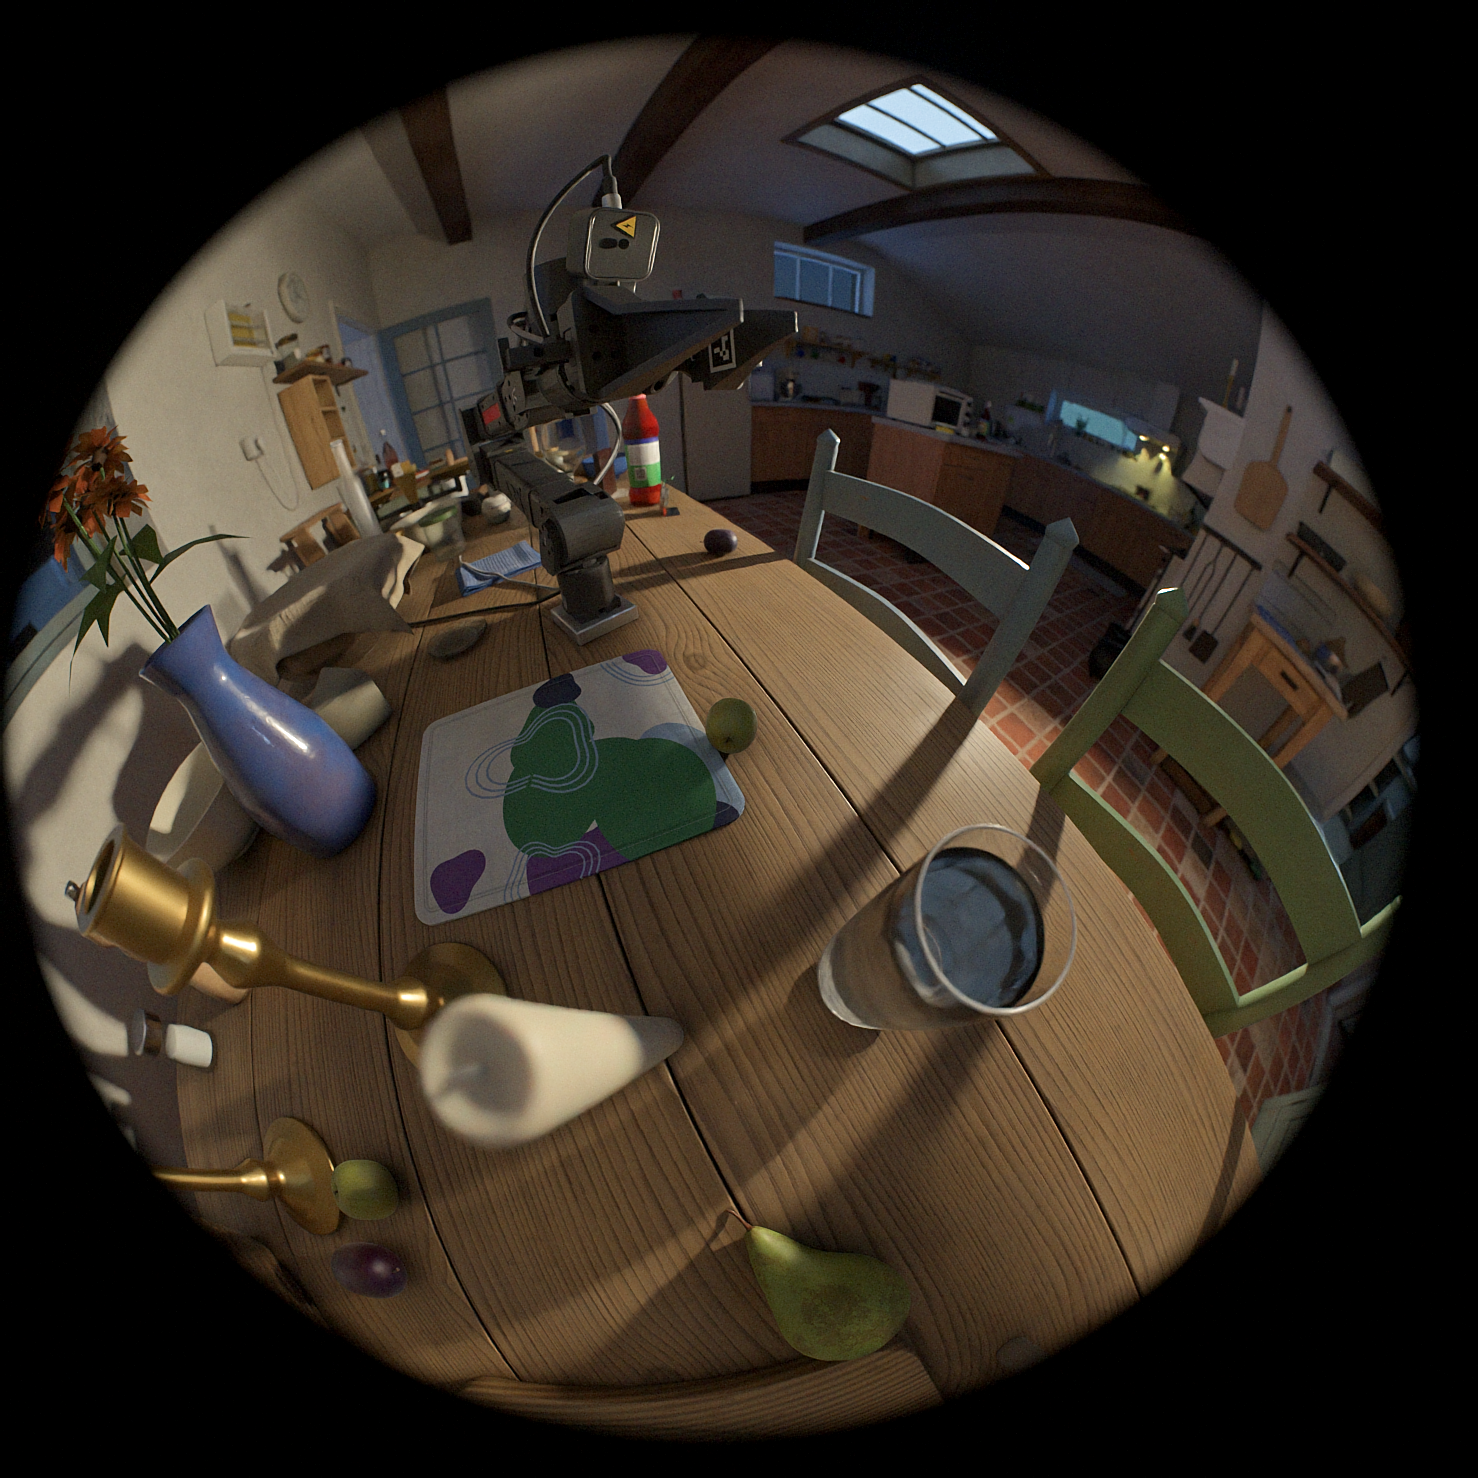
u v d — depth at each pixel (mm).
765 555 553
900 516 393
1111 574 2596
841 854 250
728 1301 69
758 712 337
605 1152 132
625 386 138
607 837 260
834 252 1871
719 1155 133
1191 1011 117
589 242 99
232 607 549
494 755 309
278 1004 149
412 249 915
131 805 213
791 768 298
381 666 419
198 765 220
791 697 348
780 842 258
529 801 279
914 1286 60
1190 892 739
